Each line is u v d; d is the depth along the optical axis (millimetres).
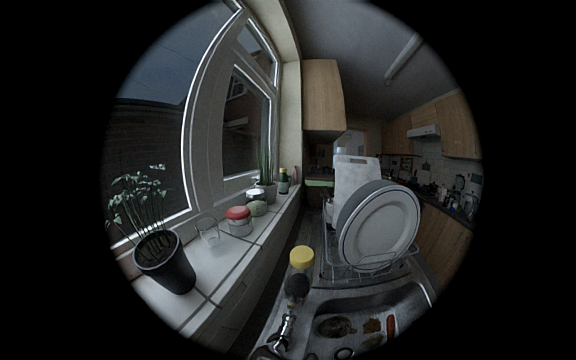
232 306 72
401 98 831
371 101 1302
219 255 145
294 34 322
